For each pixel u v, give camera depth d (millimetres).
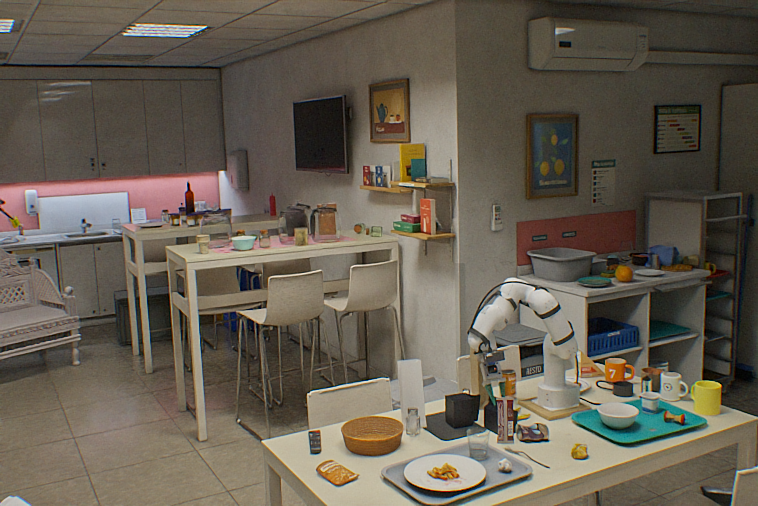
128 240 6245
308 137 5907
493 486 2215
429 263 4729
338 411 3010
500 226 4519
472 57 4314
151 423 4843
